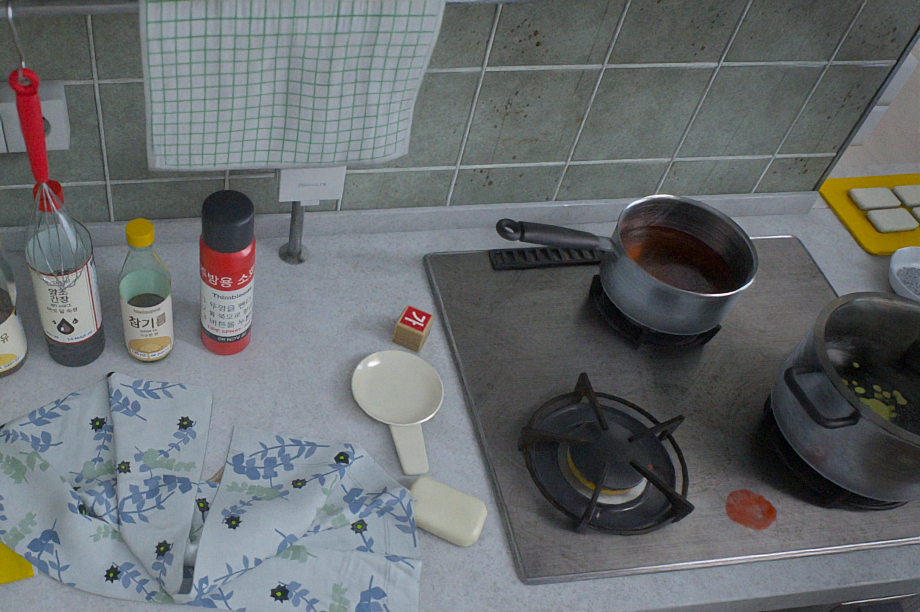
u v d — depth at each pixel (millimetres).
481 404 1091
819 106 1194
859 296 1001
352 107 746
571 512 990
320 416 1084
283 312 1191
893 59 1141
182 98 724
